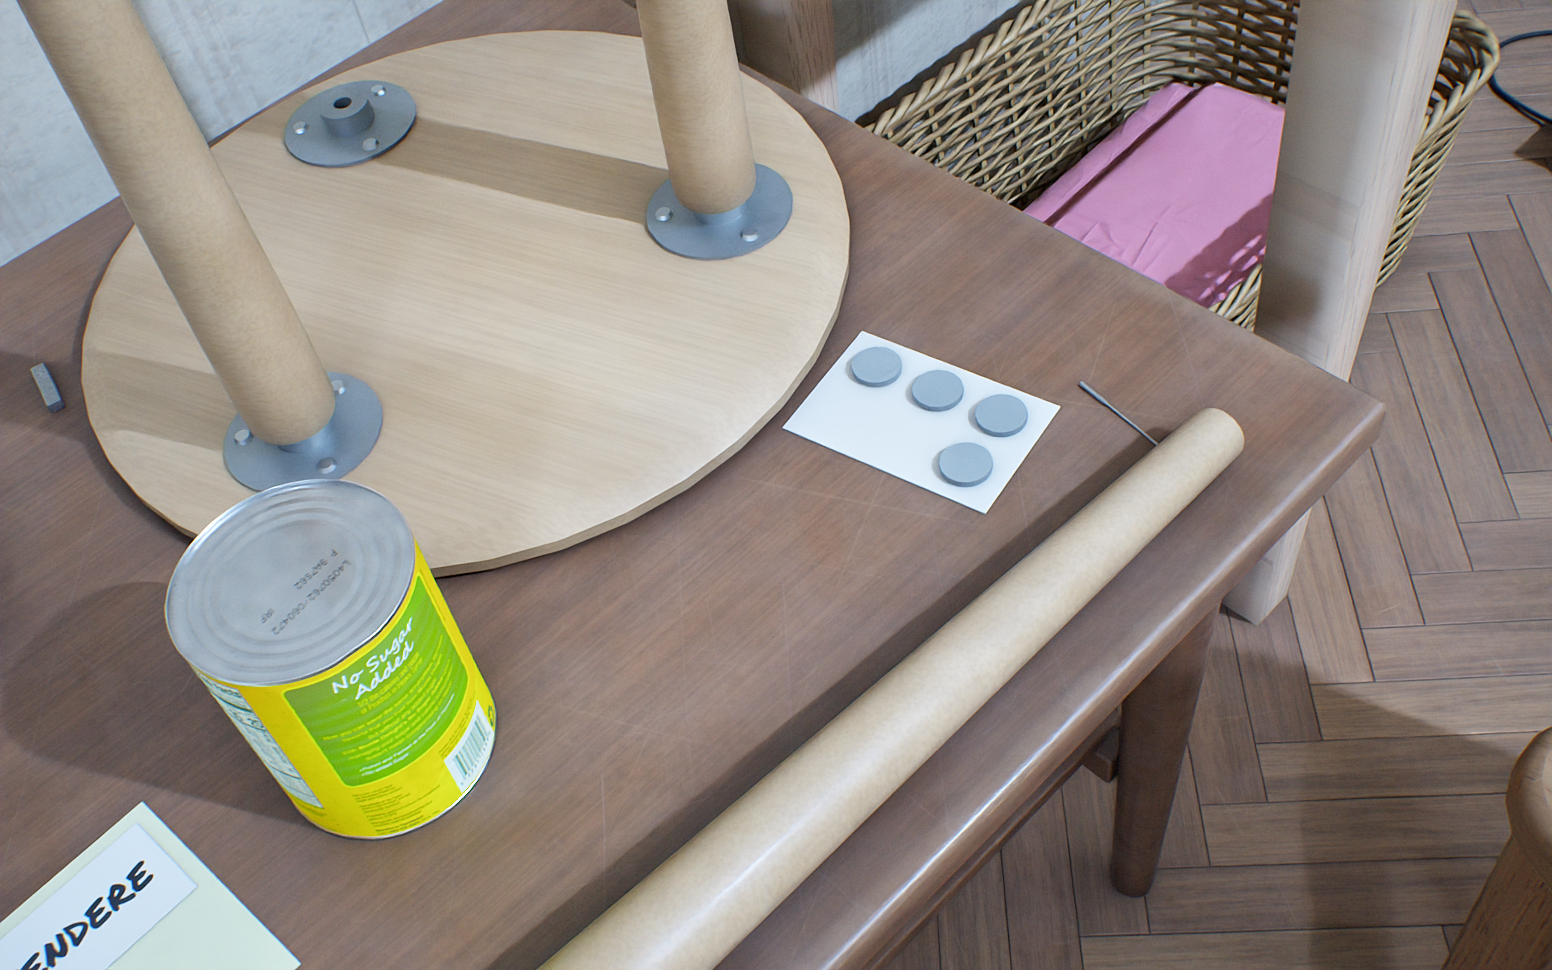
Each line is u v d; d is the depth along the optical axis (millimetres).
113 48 471
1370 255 781
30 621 605
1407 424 1109
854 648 551
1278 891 906
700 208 659
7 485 653
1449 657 988
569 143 724
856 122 1234
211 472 619
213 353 567
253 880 522
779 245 663
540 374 631
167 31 789
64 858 536
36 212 790
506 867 514
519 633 573
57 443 665
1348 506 1071
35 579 618
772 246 663
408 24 835
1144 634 541
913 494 592
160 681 579
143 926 515
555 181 708
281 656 455
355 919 509
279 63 844
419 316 662
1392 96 686
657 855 510
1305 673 994
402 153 735
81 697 579
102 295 701
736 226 671
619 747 538
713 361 624
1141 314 637
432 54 783
